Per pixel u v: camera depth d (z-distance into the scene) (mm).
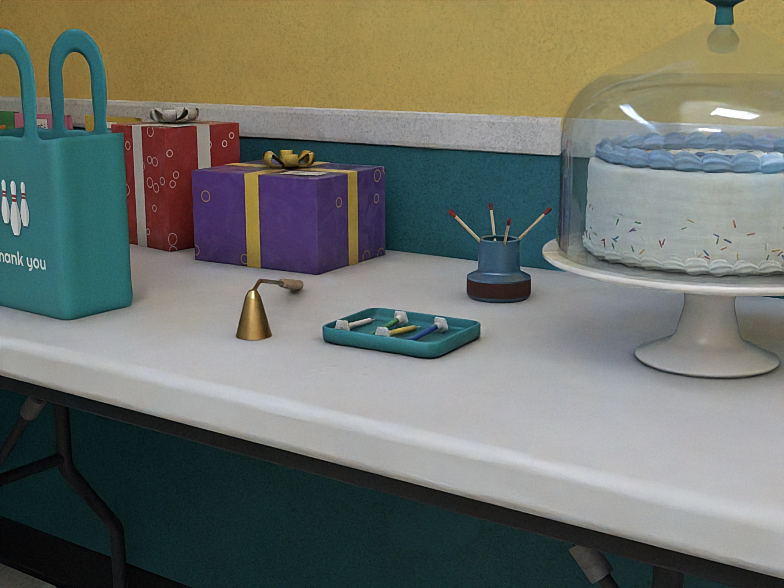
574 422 897
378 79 1594
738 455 824
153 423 1137
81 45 1275
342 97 1635
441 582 1686
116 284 1271
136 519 2068
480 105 1507
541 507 821
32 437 2207
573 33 1413
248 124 1738
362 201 1518
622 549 855
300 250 1457
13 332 1180
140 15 1839
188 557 2004
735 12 1294
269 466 1849
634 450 836
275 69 1697
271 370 1041
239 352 1101
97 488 2118
